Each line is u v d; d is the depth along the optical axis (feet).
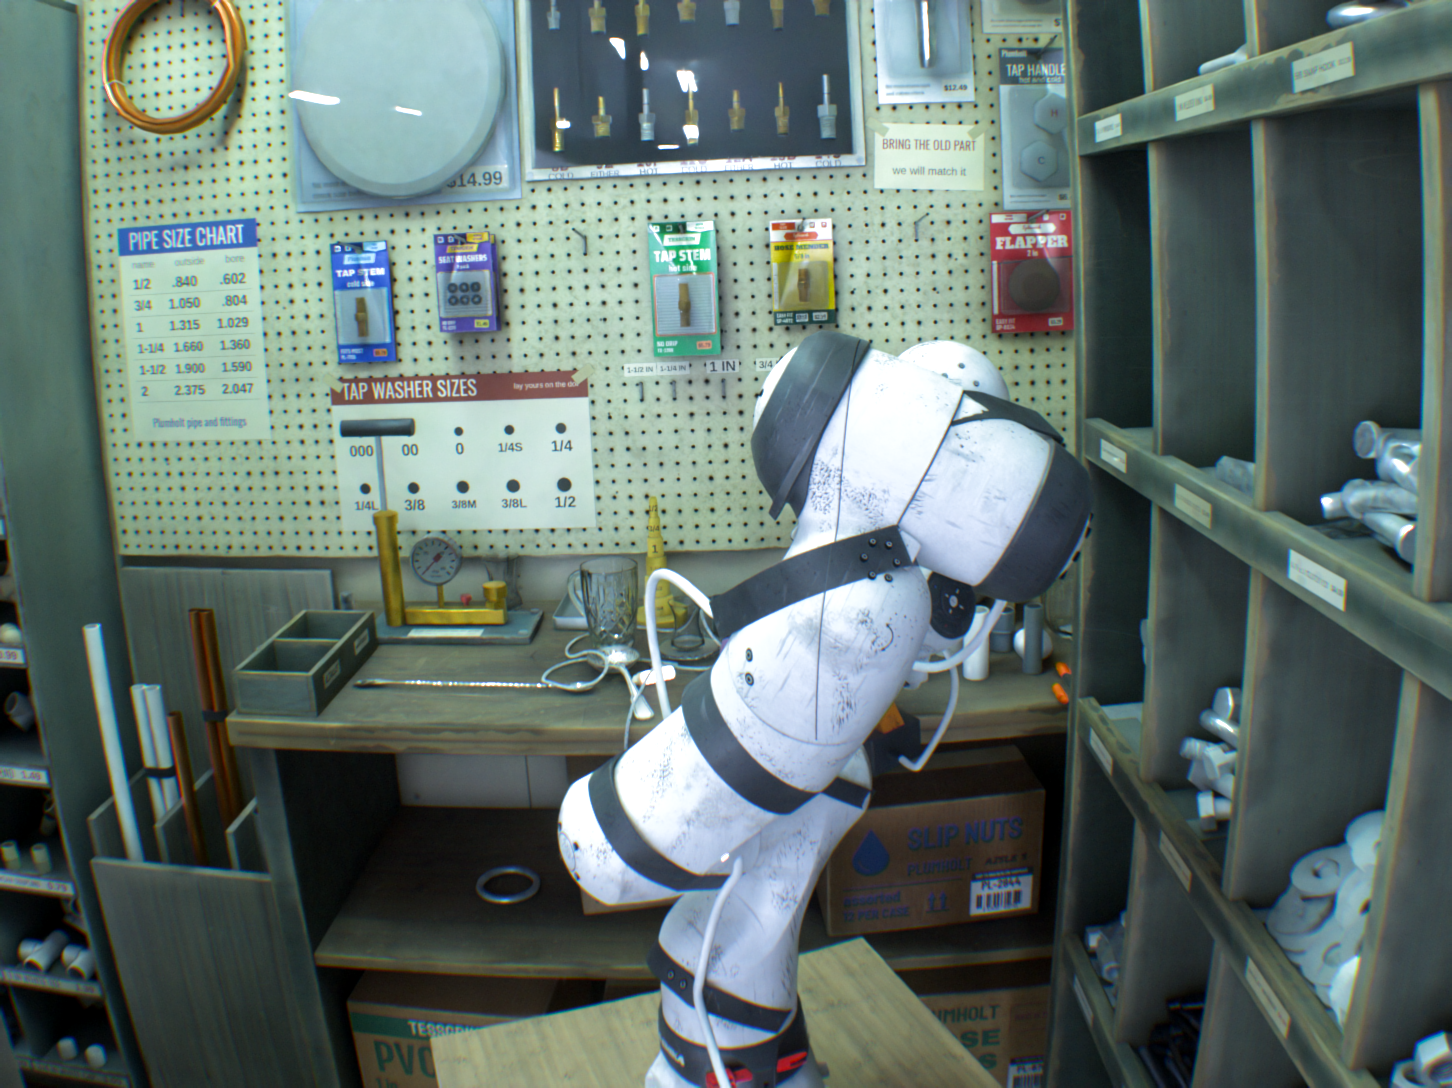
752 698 2.179
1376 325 2.187
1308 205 2.172
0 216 5.042
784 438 2.167
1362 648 2.244
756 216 5.660
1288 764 2.271
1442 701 1.604
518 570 5.923
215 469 5.863
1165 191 2.806
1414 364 2.190
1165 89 2.645
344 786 5.203
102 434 5.946
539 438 5.786
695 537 5.804
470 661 5.022
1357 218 2.170
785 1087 2.552
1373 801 2.273
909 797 4.700
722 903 2.509
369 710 4.453
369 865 5.369
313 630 5.185
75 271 5.742
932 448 2.103
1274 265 2.185
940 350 2.513
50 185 5.499
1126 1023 3.007
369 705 4.506
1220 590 2.887
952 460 2.101
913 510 2.115
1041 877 5.003
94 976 5.366
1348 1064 1.673
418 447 5.811
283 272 5.762
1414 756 1.613
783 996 2.618
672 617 5.449
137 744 5.999
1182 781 2.935
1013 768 4.885
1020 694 4.347
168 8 5.666
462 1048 3.150
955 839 4.657
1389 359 2.191
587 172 5.650
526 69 5.617
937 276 5.655
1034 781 4.738
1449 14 1.441
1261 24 2.145
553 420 5.776
